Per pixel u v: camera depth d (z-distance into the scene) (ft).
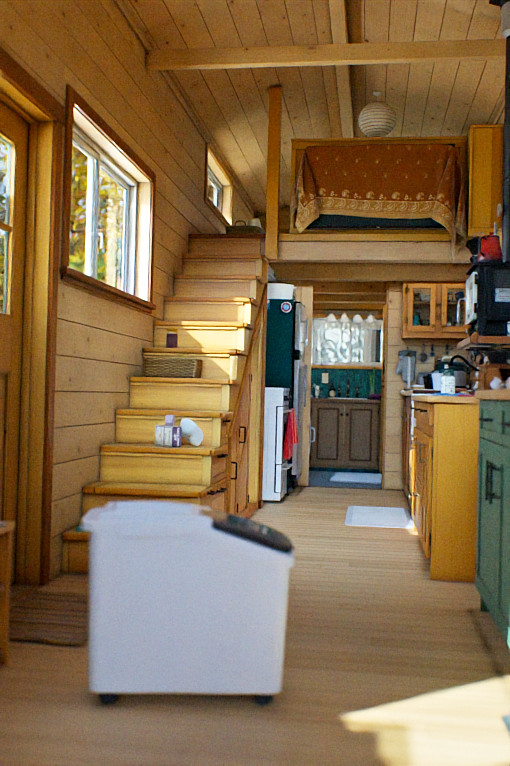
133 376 16.569
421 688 8.178
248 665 7.552
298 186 20.290
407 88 20.914
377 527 18.183
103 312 14.620
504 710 7.654
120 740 6.782
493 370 10.896
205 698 7.761
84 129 14.054
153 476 14.473
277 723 7.216
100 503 13.714
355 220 20.457
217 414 15.130
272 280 23.601
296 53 16.451
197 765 6.364
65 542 12.898
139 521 7.486
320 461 31.072
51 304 12.094
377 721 7.318
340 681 8.318
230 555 7.524
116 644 7.492
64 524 12.971
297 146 21.035
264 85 20.656
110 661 7.492
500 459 9.397
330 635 9.904
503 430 9.365
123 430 15.444
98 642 7.485
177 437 14.615
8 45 10.612
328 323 32.711
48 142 12.127
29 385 12.067
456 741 6.934
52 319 12.129
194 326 17.869
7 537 8.522
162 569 7.497
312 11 17.536
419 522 15.081
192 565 7.510
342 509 20.920
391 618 10.736
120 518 7.497
